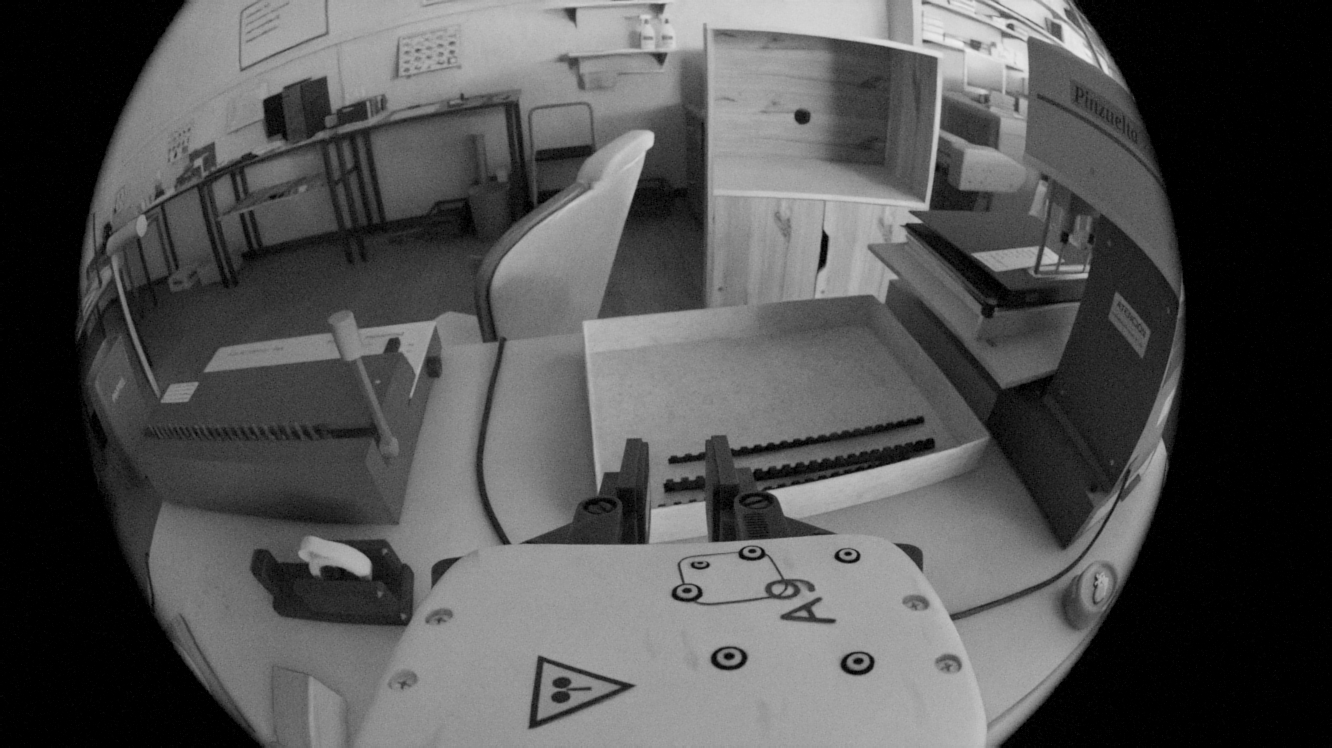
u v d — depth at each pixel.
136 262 3.273
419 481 0.508
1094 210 0.401
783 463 0.509
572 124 3.475
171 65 2.337
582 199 0.918
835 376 0.618
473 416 0.593
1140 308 0.269
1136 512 0.320
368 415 0.448
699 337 0.692
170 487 0.406
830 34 1.105
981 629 0.311
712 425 0.562
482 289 0.949
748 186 1.407
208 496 0.415
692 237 3.212
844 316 0.702
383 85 3.105
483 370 0.667
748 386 0.613
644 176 3.745
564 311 1.099
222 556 0.389
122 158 2.564
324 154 2.779
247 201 3.022
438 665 0.065
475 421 0.586
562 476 0.514
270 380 0.496
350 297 2.809
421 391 0.587
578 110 3.425
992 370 0.442
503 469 0.523
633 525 0.137
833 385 0.604
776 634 0.069
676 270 2.849
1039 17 2.947
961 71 3.398
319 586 0.330
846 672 0.057
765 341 0.688
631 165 1.008
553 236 0.933
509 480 0.511
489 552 0.103
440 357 0.694
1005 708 0.219
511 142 2.949
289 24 2.638
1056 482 0.375
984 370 0.531
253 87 2.829
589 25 3.100
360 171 3.356
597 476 0.448
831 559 0.090
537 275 0.980
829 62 1.465
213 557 0.383
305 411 0.452
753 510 0.128
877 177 1.508
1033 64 0.355
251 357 0.620
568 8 2.992
